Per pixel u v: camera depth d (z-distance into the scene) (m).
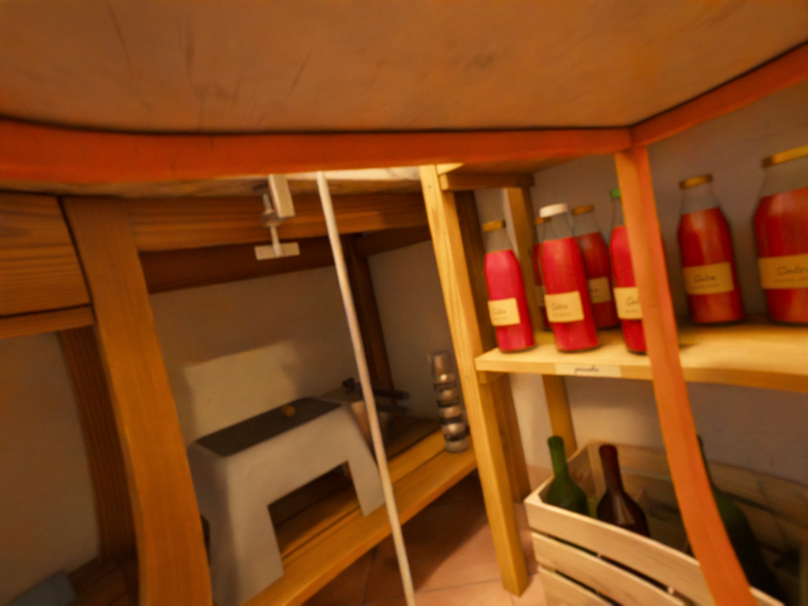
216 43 0.180
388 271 1.445
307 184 0.711
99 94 0.208
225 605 0.716
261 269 1.245
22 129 0.228
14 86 0.203
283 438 0.807
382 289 1.487
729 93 0.404
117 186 0.542
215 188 0.631
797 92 0.697
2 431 0.929
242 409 1.222
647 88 0.358
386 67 0.228
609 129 0.459
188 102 0.224
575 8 0.211
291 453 0.808
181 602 0.593
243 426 0.918
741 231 0.750
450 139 0.355
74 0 0.158
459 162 0.379
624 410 0.950
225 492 0.735
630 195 0.491
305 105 0.254
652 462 0.897
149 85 0.204
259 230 0.716
